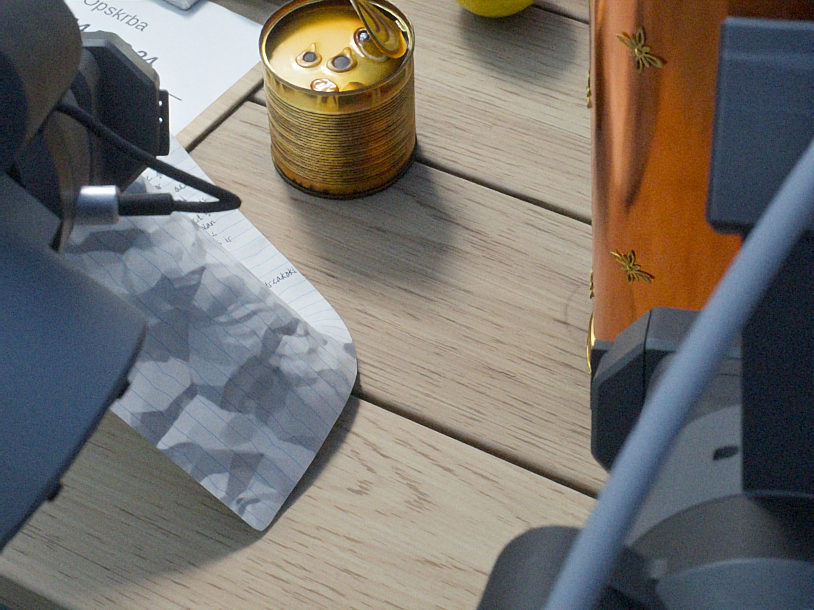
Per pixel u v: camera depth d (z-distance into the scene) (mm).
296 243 710
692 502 319
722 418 349
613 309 587
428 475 617
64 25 344
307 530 598
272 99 706
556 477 621
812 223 279
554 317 679
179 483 613
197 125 762
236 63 797
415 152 752
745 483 313
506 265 701
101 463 620
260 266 698
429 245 710
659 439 206
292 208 726
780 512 304
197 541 594
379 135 709
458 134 765
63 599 575
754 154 283
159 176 734
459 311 681
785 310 291
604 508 203
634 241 543
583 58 810
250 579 582
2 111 274
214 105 773
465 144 760
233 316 603
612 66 493
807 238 282
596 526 202
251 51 804
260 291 616
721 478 322
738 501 311
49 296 299
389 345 666
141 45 806
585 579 200
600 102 517
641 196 521
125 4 832
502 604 285
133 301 585
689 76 464
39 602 584
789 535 296
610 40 486
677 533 310
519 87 792
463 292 689
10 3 315
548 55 811
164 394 586
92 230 582
